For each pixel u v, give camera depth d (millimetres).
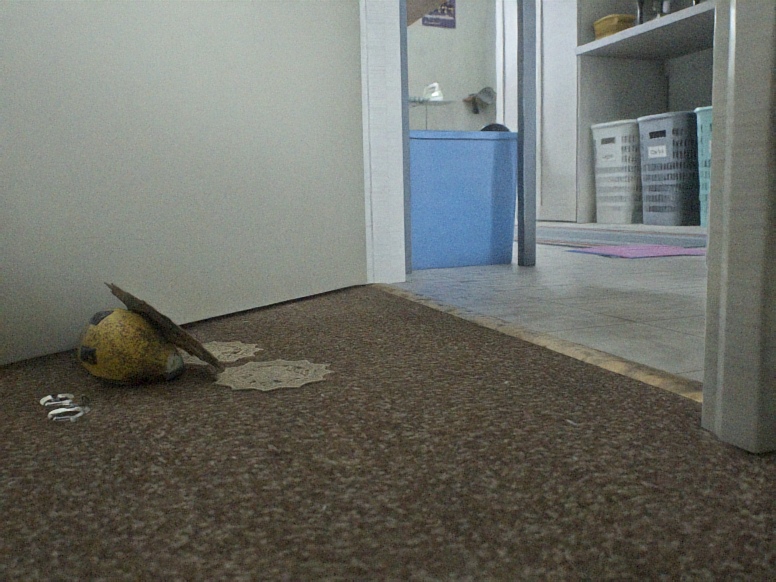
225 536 310
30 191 641
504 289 1108
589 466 380
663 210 3071
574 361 621
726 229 403
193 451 418
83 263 694
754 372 388
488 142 1458
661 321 799
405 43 1309
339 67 1078
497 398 513
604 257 1622
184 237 812
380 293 1101
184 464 398
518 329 758
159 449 423
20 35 624
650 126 3081
